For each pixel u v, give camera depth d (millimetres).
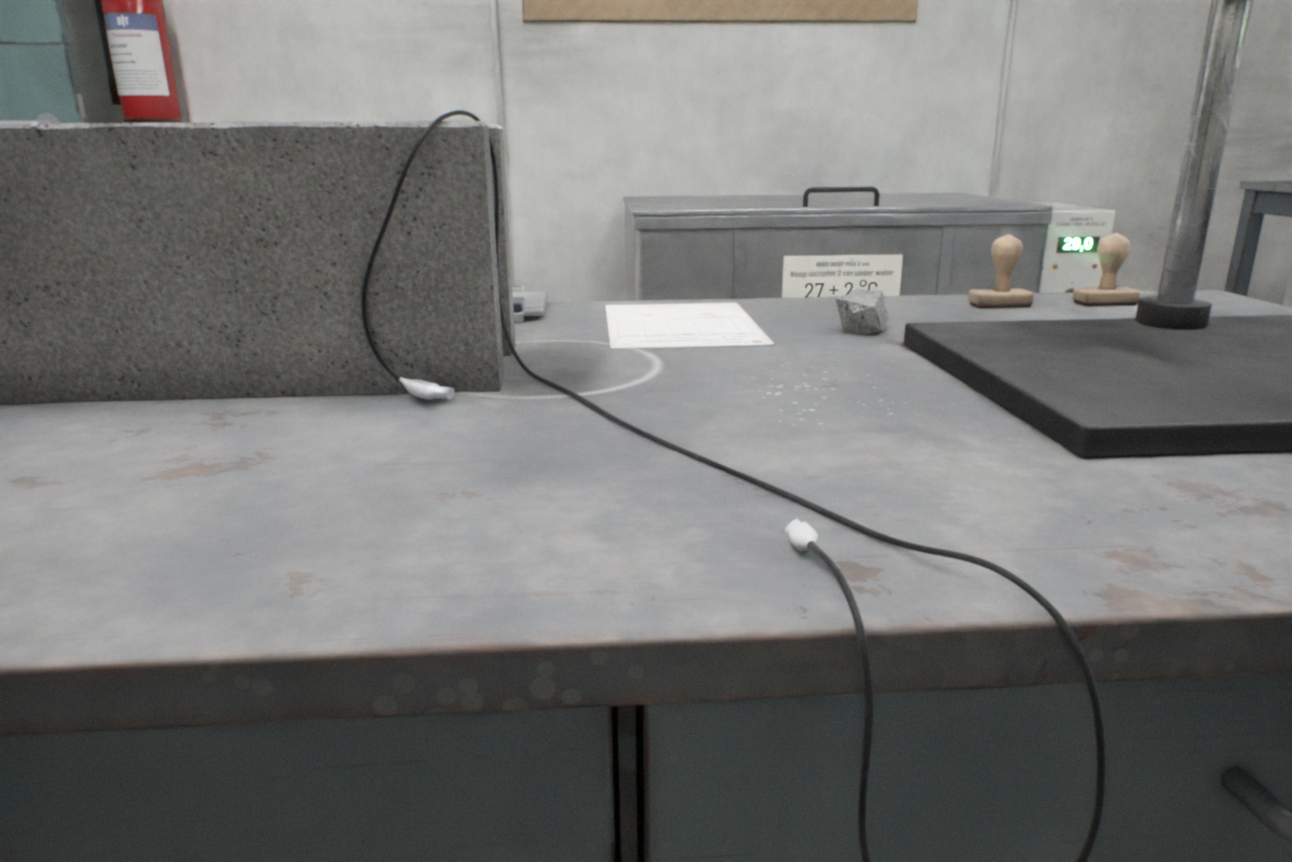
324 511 439
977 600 351
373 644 323
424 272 613
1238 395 554
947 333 734
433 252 610
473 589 362
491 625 335
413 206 599
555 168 2621
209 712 322
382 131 582
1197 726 394
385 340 627
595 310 949
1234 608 343
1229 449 507
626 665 328
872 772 390
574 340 809
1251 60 2663
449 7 2462
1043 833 408
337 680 321
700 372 695
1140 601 349
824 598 353
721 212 2095
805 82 2593
